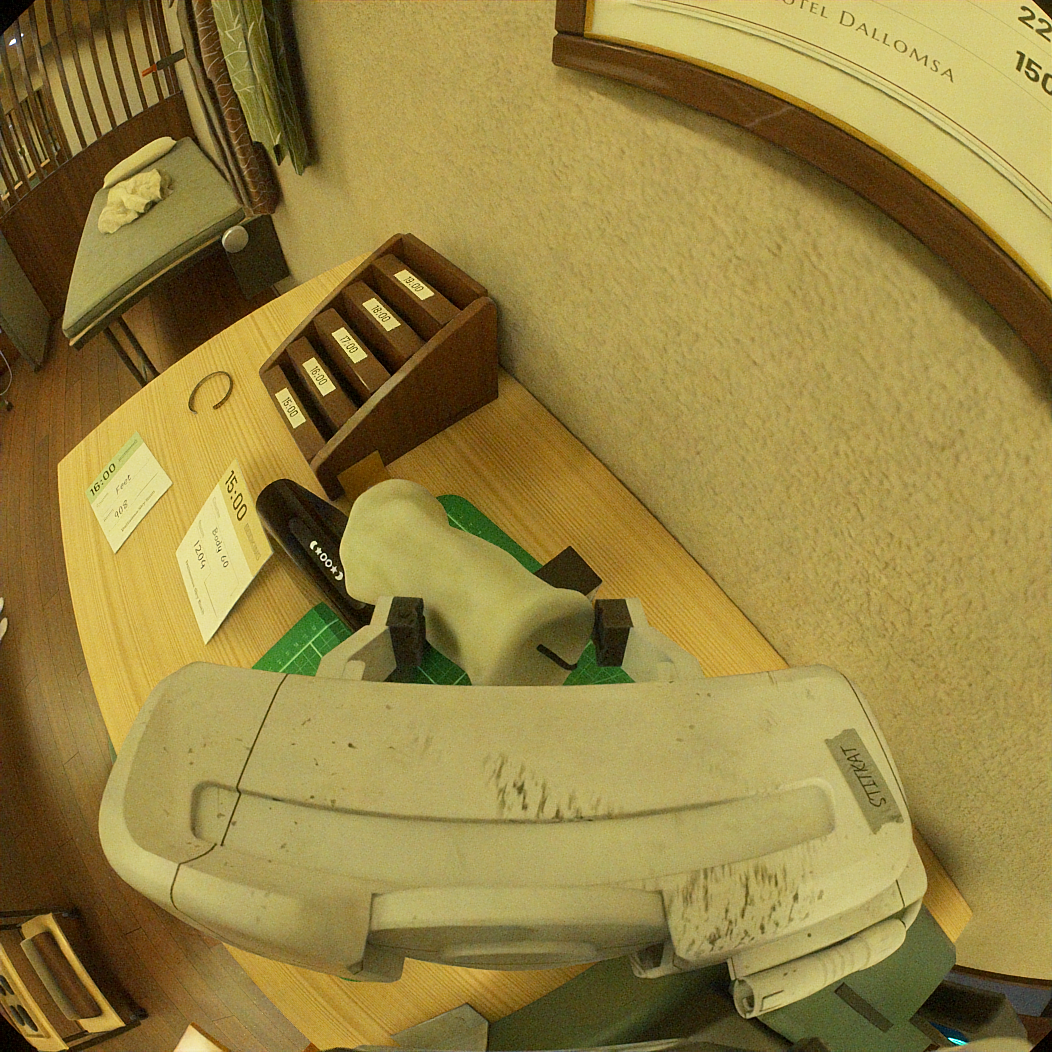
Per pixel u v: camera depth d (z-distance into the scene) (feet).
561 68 0.600
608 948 0.237
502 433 1.427
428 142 1.050
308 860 0.238
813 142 0.376
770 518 0.954
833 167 0.381
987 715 0.601
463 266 1.359
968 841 0.720
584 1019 0.578
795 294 0.607
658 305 0.865
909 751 0.863
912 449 0.574
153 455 1.361
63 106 4.483
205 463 1.352
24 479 4.129
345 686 0.368
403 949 0.233
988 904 0.643
